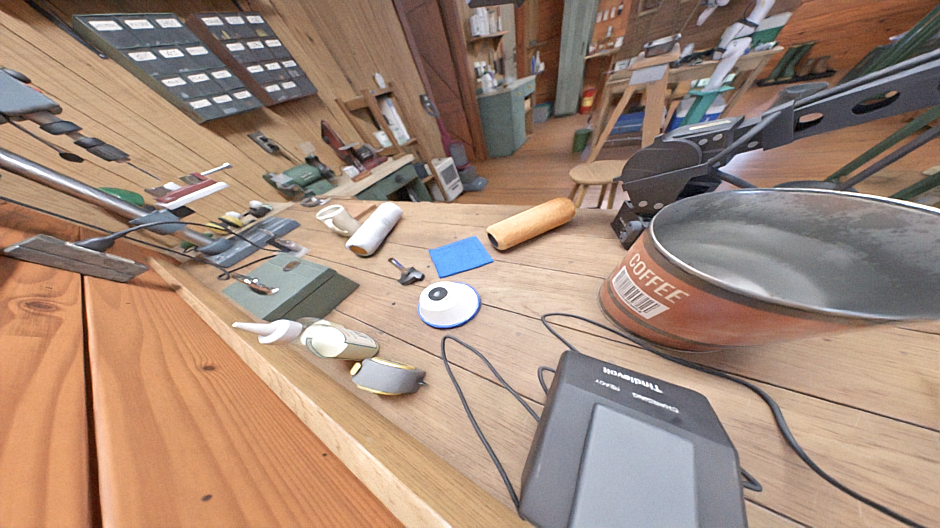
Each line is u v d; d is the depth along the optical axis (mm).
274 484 132
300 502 128
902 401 167
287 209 927
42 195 748
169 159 938
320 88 1299
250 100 1040
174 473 116
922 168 1296
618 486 125
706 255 241
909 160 1364
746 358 207
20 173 397
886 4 2218
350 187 1264
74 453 107
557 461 146
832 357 194
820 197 153
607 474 130
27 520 81
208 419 161
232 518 107
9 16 632
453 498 157
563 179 2227
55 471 97
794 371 193
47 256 316
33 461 98
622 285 210
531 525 162
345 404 233
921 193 832
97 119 784
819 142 1704
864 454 153
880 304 135
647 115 923
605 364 201
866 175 766
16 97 362
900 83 136
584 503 124
